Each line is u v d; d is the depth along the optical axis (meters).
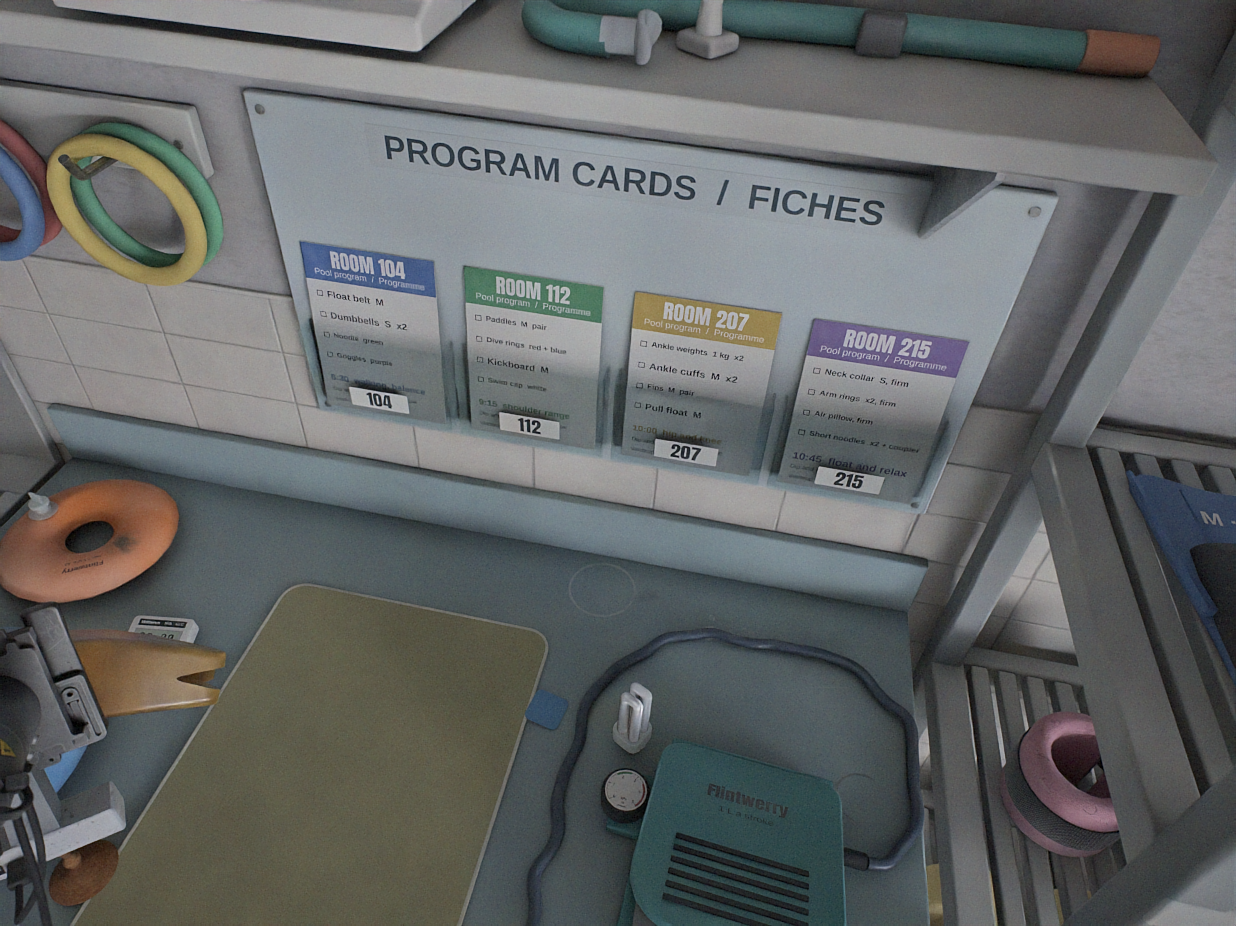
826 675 1.008
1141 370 0.821
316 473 1.131
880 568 1.039
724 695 0.981
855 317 0.826
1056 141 0.484
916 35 0.575
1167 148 0.484
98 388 1.130
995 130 0.492
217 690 0.727
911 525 1.006
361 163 0.822
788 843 0.779
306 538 1.125
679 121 0.516
